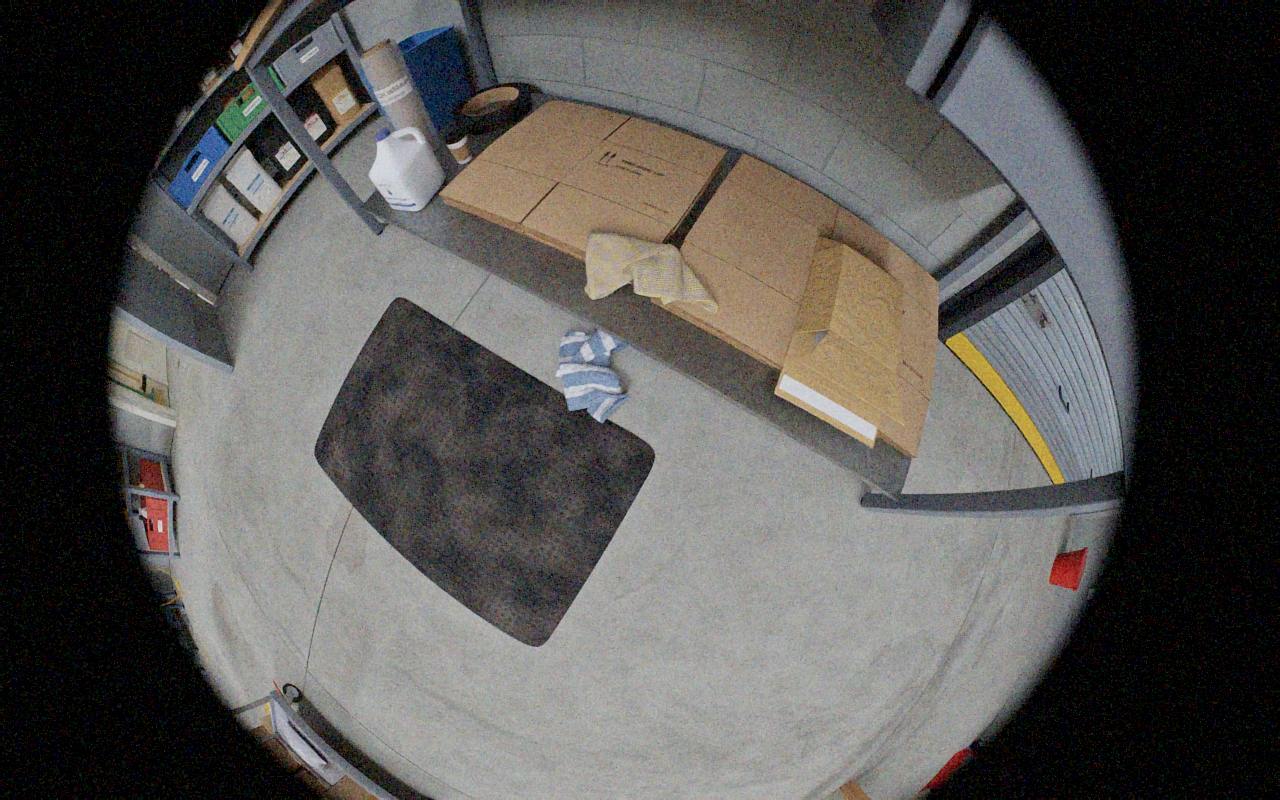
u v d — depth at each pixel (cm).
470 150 78.1
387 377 78.5
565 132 77.5
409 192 67.7
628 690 58.9
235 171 57.6
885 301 56.3
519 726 54.0
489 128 83.0
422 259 89.6
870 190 68.3
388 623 61.0
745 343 61.6
